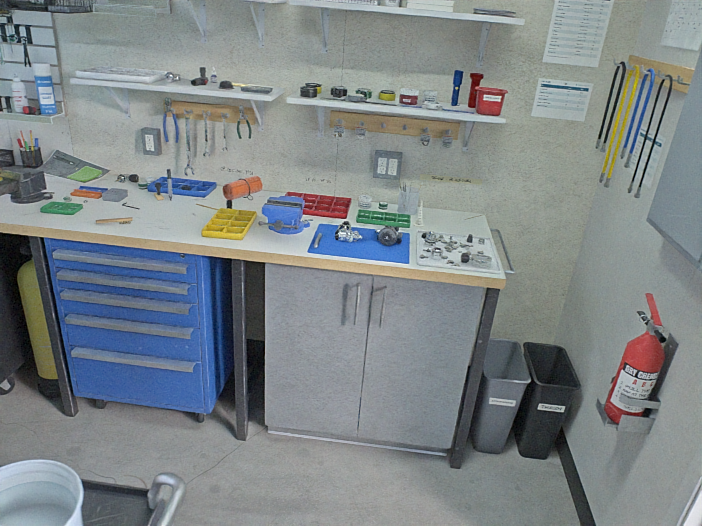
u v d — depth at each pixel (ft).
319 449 7.528
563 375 7.586
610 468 6.131
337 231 6.473
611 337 6.519
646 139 5.746
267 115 7.560
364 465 7.329
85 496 3.306
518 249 8.054
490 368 8.072
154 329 6.741
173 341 6.925
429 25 6.864
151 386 7.287
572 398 7.092
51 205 6.853
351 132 7.549
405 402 7.002
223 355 7.737
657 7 6.206
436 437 7.205
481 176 7.637
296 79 7.312
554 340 8.619
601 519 6.197
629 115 6.692
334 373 6.912
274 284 6.436
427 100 7.029
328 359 6.827
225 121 7.590
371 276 6.264
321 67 7.214
